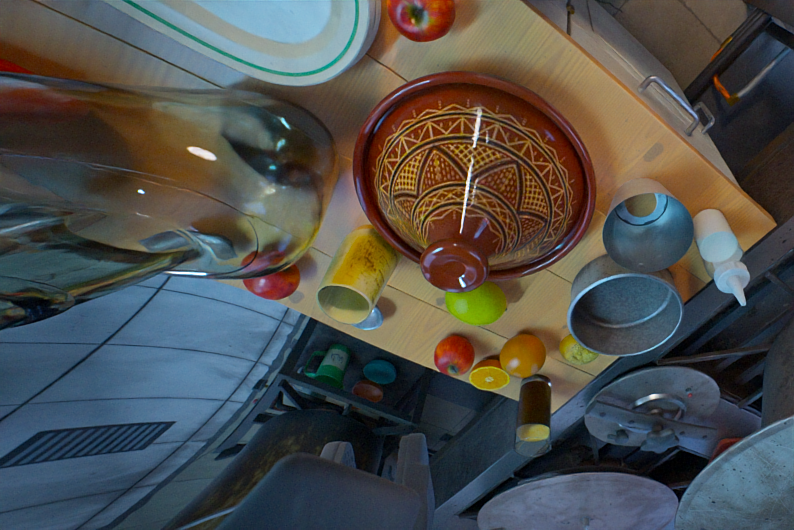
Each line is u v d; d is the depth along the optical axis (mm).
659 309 822
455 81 487
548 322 808
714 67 1297
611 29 989
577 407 1059
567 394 943
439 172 479
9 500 2192
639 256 670
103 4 468
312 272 670
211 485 1310
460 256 441
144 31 476
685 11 1347
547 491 1145
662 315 813
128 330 1754
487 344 819
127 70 495
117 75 498
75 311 1682
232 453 1540
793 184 846
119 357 1826
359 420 1614
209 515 1211
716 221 674
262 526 64
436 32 456
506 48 526
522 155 514
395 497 72
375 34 472
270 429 1394
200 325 1781
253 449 1349
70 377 1854
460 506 1286
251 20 437
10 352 1756
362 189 546
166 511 2483
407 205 494
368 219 572
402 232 553
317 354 1692
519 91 504
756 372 1228
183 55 486
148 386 1939
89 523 2396
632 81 738
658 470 1655
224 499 1240
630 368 1000
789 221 812
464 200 474
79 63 494
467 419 2407
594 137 609
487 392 2106
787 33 1190
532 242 565
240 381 2005
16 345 1741
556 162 546
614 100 583
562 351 826
